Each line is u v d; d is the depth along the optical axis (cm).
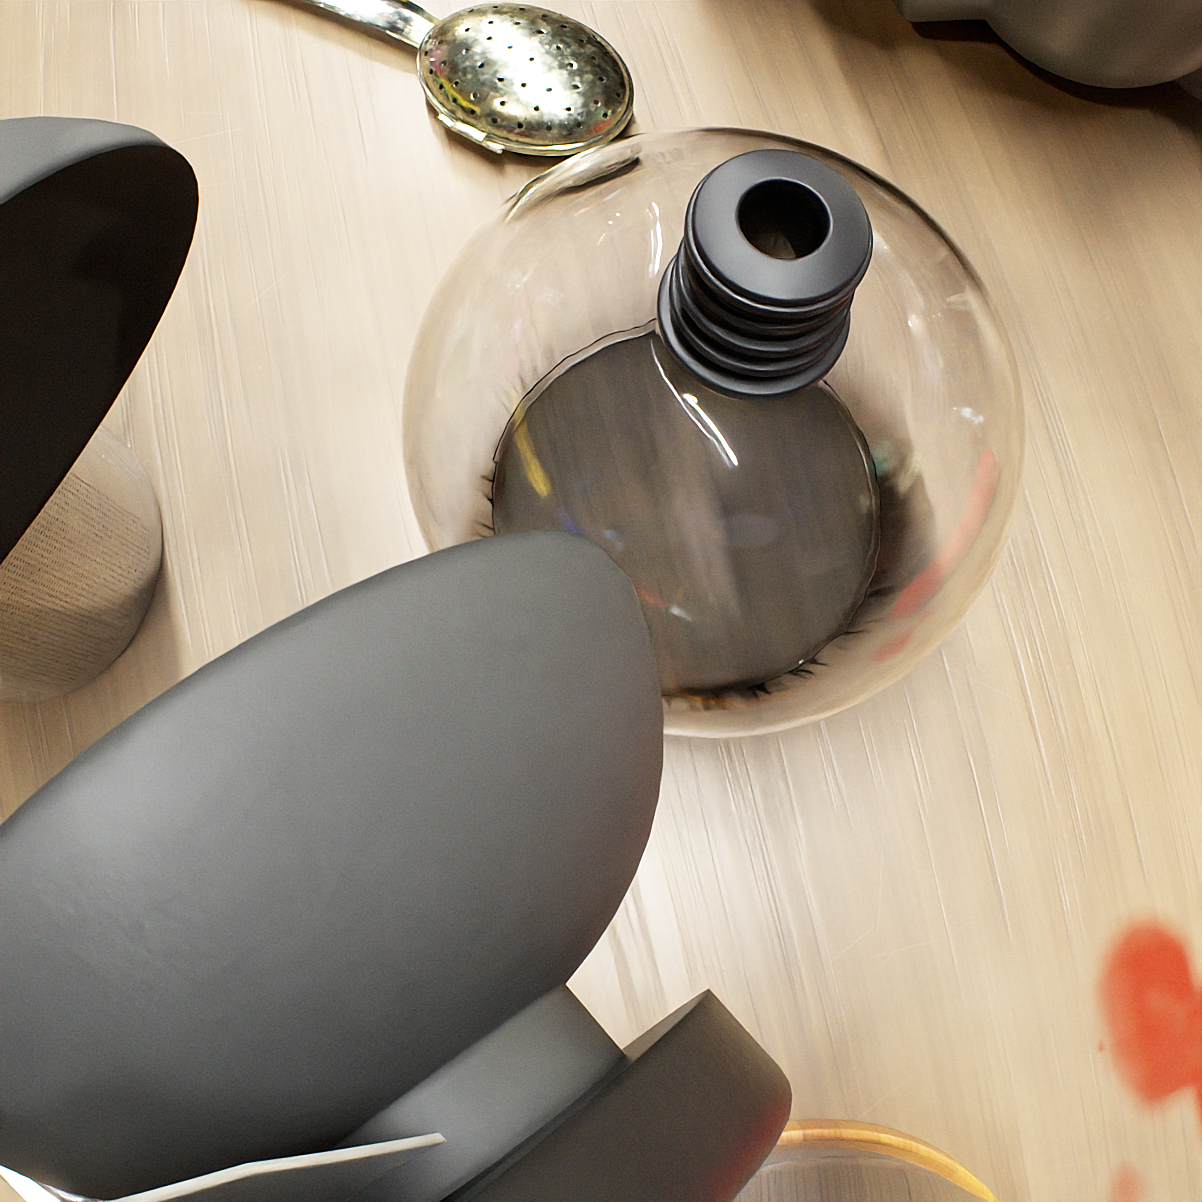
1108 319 26.4
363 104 27.0
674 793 24.7
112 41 27.3
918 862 24.5
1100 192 26.9
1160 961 24.1
